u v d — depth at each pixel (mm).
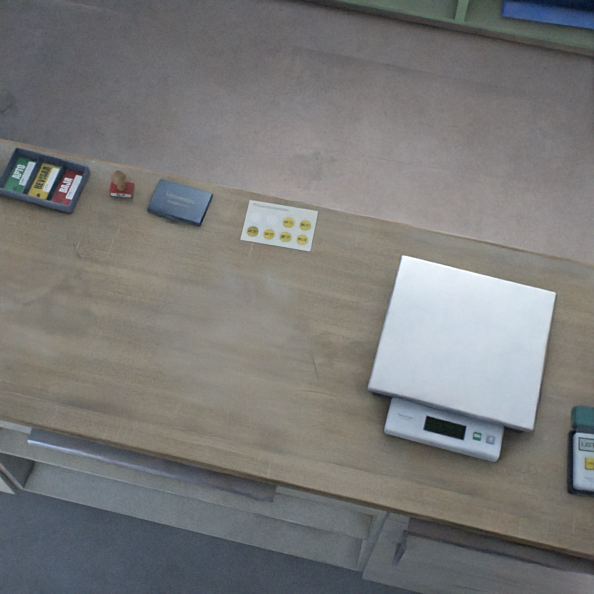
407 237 2089
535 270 2059
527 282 2046
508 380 1873
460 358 1892
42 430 1941
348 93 3375
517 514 1826
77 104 3332
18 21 3490
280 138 3285
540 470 1865
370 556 2334
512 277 2050
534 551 1853
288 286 2031
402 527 1991
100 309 1999
